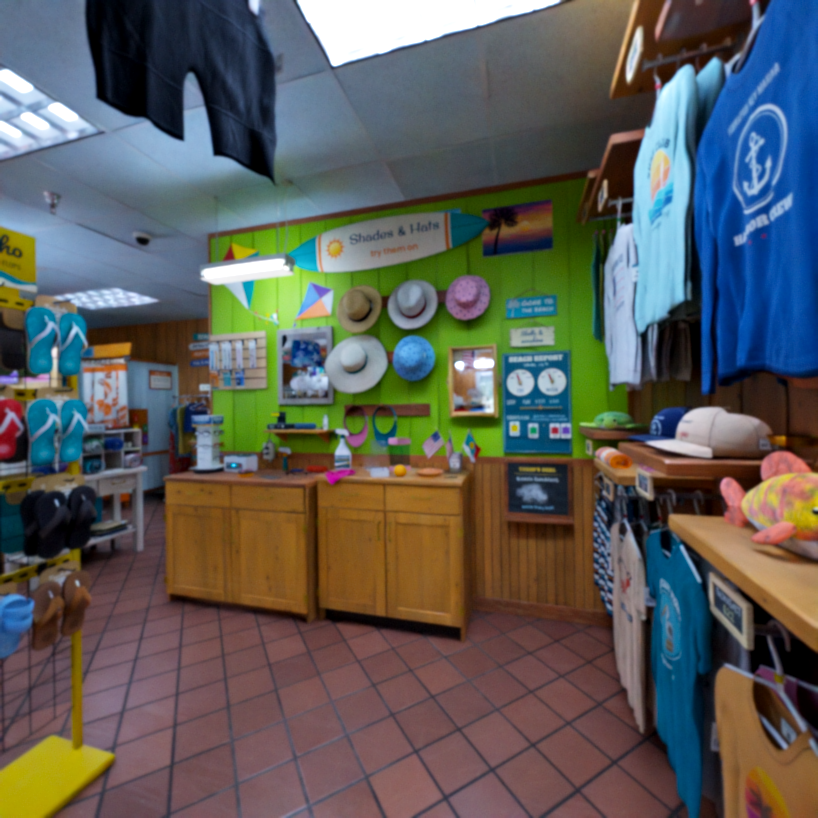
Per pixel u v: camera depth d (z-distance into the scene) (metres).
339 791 1.330
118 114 1.821
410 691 1.788
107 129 1.914
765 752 0.658
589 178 1.853
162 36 0.893
